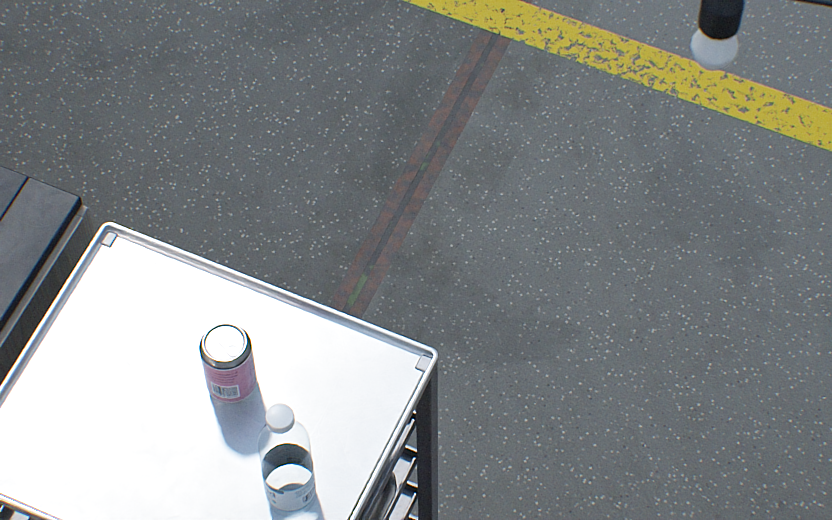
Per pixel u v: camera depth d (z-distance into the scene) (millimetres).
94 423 2635
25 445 2620
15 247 2819
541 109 4213
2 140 4189
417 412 2776
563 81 4249
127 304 2727
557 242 4046
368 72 4267
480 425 3838
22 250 2816
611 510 3745
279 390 2657
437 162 4148
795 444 3810
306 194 4111
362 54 4292
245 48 4303
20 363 2671
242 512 2568
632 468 3789
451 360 3911
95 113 4221
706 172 4128
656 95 4228
